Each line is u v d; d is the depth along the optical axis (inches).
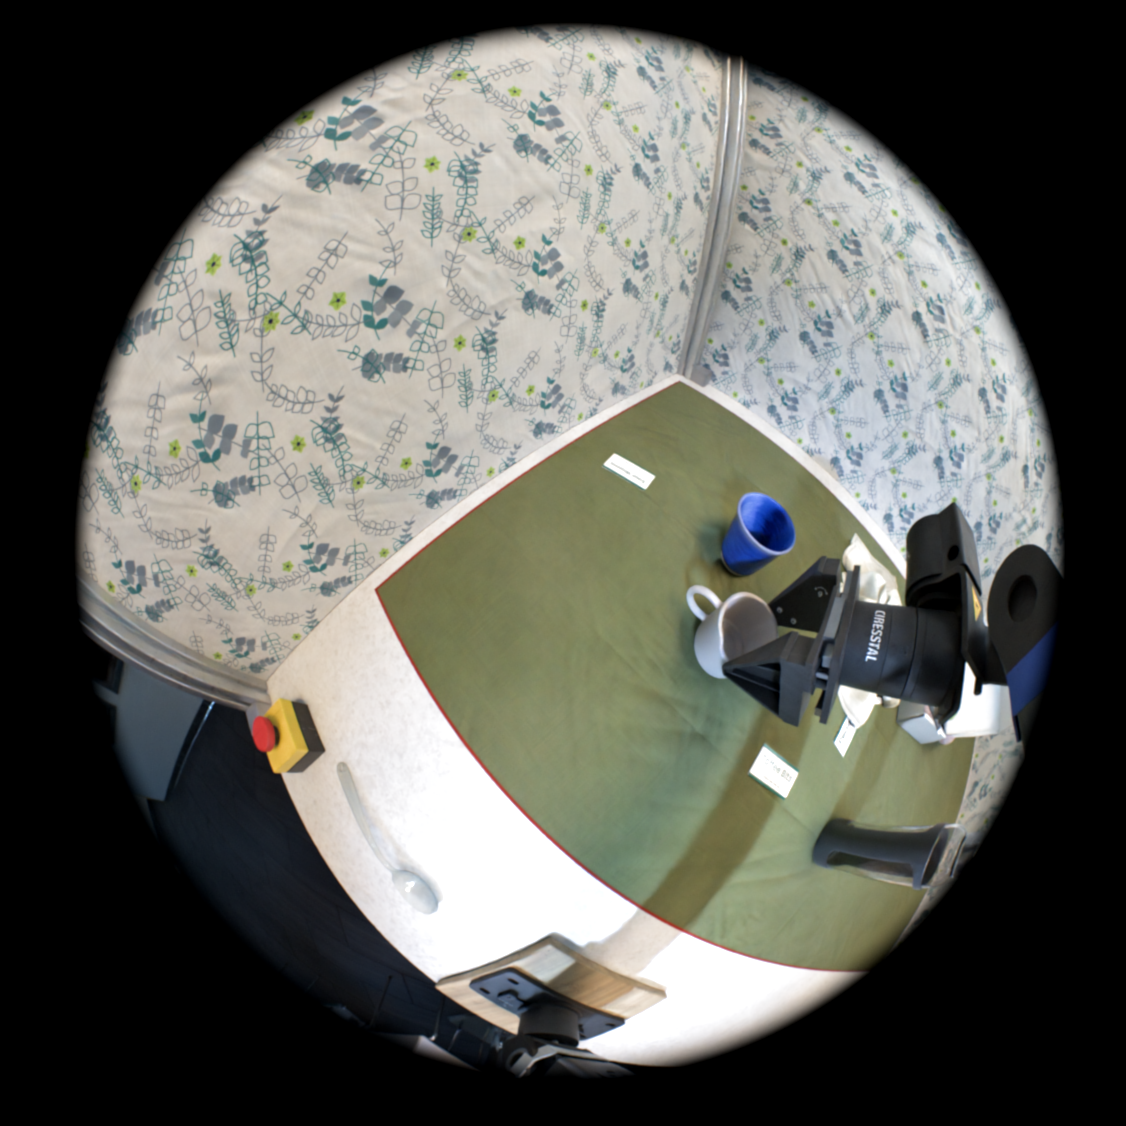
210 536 4.59
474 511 14.90
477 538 14.06
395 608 12.11
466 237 6.02
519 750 9.43
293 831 17.96
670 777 8.79
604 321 13.63
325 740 8.54
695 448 17.80
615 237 9.40
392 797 7.85
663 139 4.33
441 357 9.16
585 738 9.71
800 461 18.24
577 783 8.81
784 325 13.83
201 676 4.30
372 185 2.40
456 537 14.09
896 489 12.47
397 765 8.64
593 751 9.45
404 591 12.56
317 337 5.03
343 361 6.32
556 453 17.11
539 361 12.83
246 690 7.17
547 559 13.52
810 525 14.90
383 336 6.86
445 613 12.11
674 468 16.70
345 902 13.23
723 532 14.42
